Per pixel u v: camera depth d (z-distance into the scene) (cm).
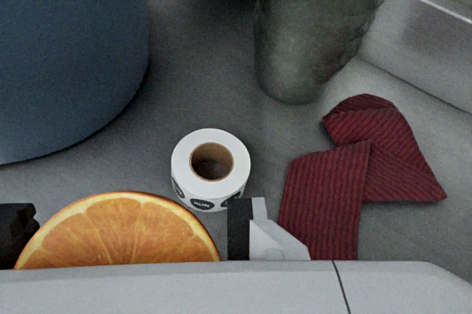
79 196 39.0
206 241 14.3
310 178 42.2
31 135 36.6
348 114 44.7
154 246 14.2
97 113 39.9
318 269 10.9
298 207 40.8
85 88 35.9
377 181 42.4
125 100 43.1
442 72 47.8
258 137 44.7
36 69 30.8
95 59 34.4
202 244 14.3
